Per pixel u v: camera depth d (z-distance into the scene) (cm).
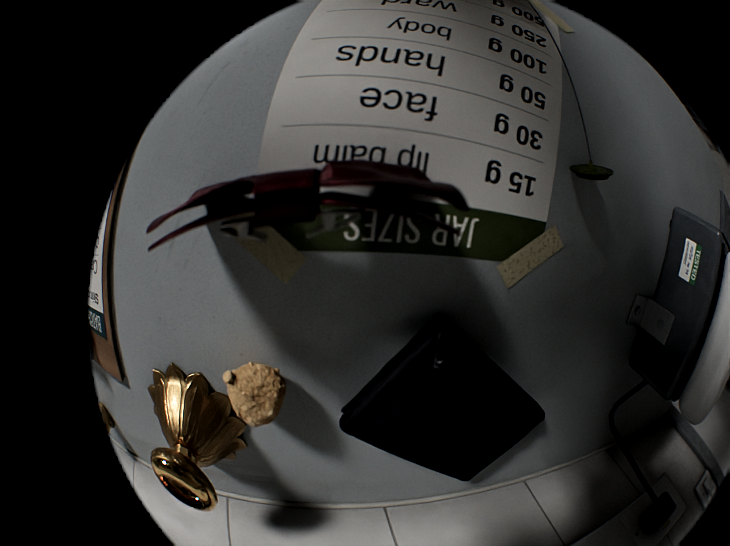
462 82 11.4
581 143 14.4
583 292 19.5
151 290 10.8
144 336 11.5
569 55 11.0
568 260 17.9
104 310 8.5
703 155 18.0
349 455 20.0
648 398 33.4
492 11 8.6
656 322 21.2
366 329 16.0
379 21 8.3
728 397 64.4
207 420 13.6
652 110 13.9
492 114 12.6
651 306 21.9
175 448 11.1
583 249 17.9
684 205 19.8
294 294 14.1
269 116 9.7
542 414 21.0
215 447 13.7
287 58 8.2
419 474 23.2
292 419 17.2
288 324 14.6
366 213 13.4
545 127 13.5
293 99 9.7
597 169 13.8
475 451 20.4
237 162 10.3
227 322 13.4
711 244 14.2
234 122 9.1
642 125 14.6
